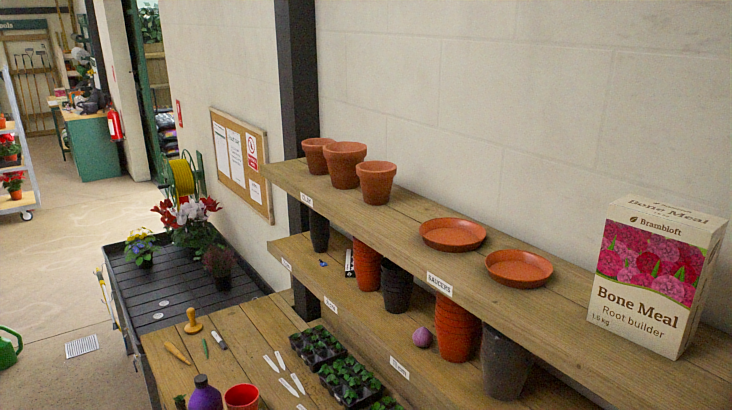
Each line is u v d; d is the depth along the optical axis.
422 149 1.352
